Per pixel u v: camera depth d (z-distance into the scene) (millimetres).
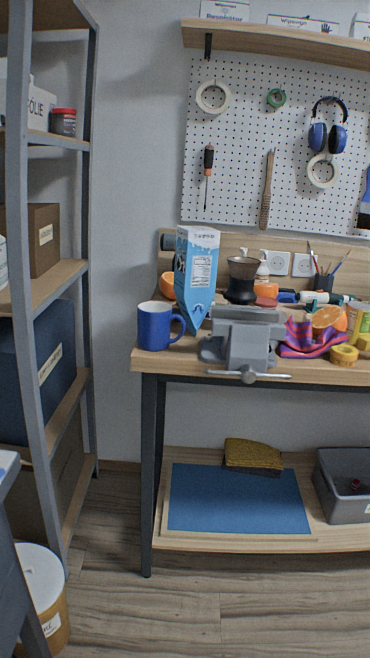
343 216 1325
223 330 762
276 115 1202
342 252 1375
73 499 1446
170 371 896
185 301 953
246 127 1221
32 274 1106
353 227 1339
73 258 1379
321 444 1727
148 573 1261
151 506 1127
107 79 1183
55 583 915
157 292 1333
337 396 1629
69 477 1407
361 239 1377
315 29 973
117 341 1549
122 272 1443
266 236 1361
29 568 917
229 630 1106
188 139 1240
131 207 1353
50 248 1209
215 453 1658
